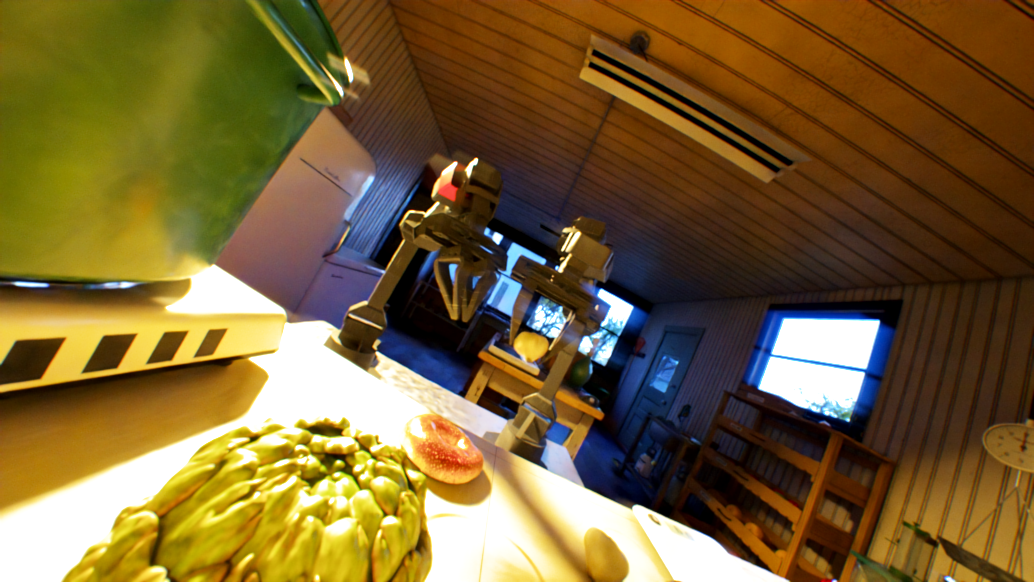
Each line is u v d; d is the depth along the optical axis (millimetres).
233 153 164
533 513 283
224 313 207
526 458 622
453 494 252
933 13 702
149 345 161
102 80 101
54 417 129
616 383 5181
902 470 1303
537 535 253
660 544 305
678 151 1746
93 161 108
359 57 1712
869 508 1312
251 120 164
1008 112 784
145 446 144
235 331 220
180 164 139
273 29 121
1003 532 951
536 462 642
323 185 1268
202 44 122
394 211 3102
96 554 66
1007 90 748
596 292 5379
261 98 161
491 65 1836
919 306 1553
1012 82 726
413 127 2637
